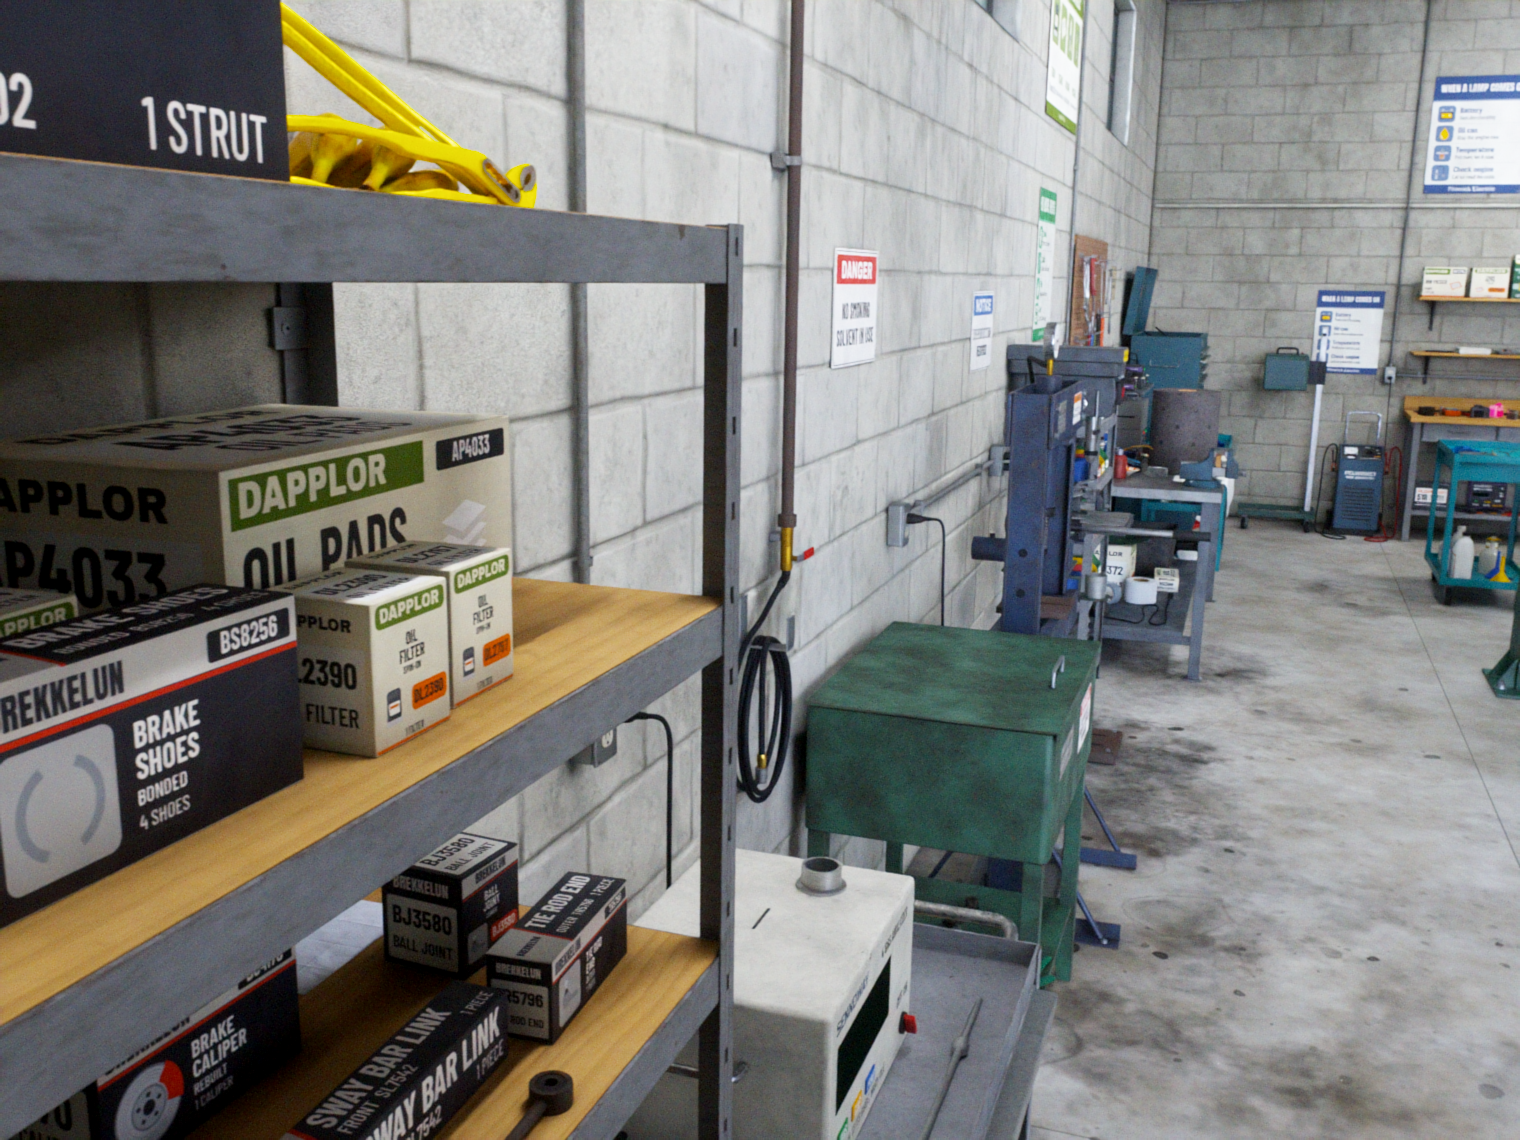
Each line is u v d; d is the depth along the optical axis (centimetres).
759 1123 156.8
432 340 157.9
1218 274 1055.2
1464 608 789.5
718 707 128.7
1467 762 533.1
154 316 118.1
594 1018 119.0
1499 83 969.2
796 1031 152.9
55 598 81.1
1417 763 531.0
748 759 260.1
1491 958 377.4
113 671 65.3
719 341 121.8
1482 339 1003.7
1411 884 423.3
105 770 65.4
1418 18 978.8
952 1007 199.5
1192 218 1053.8
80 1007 56.5
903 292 360.8
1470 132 980.8
